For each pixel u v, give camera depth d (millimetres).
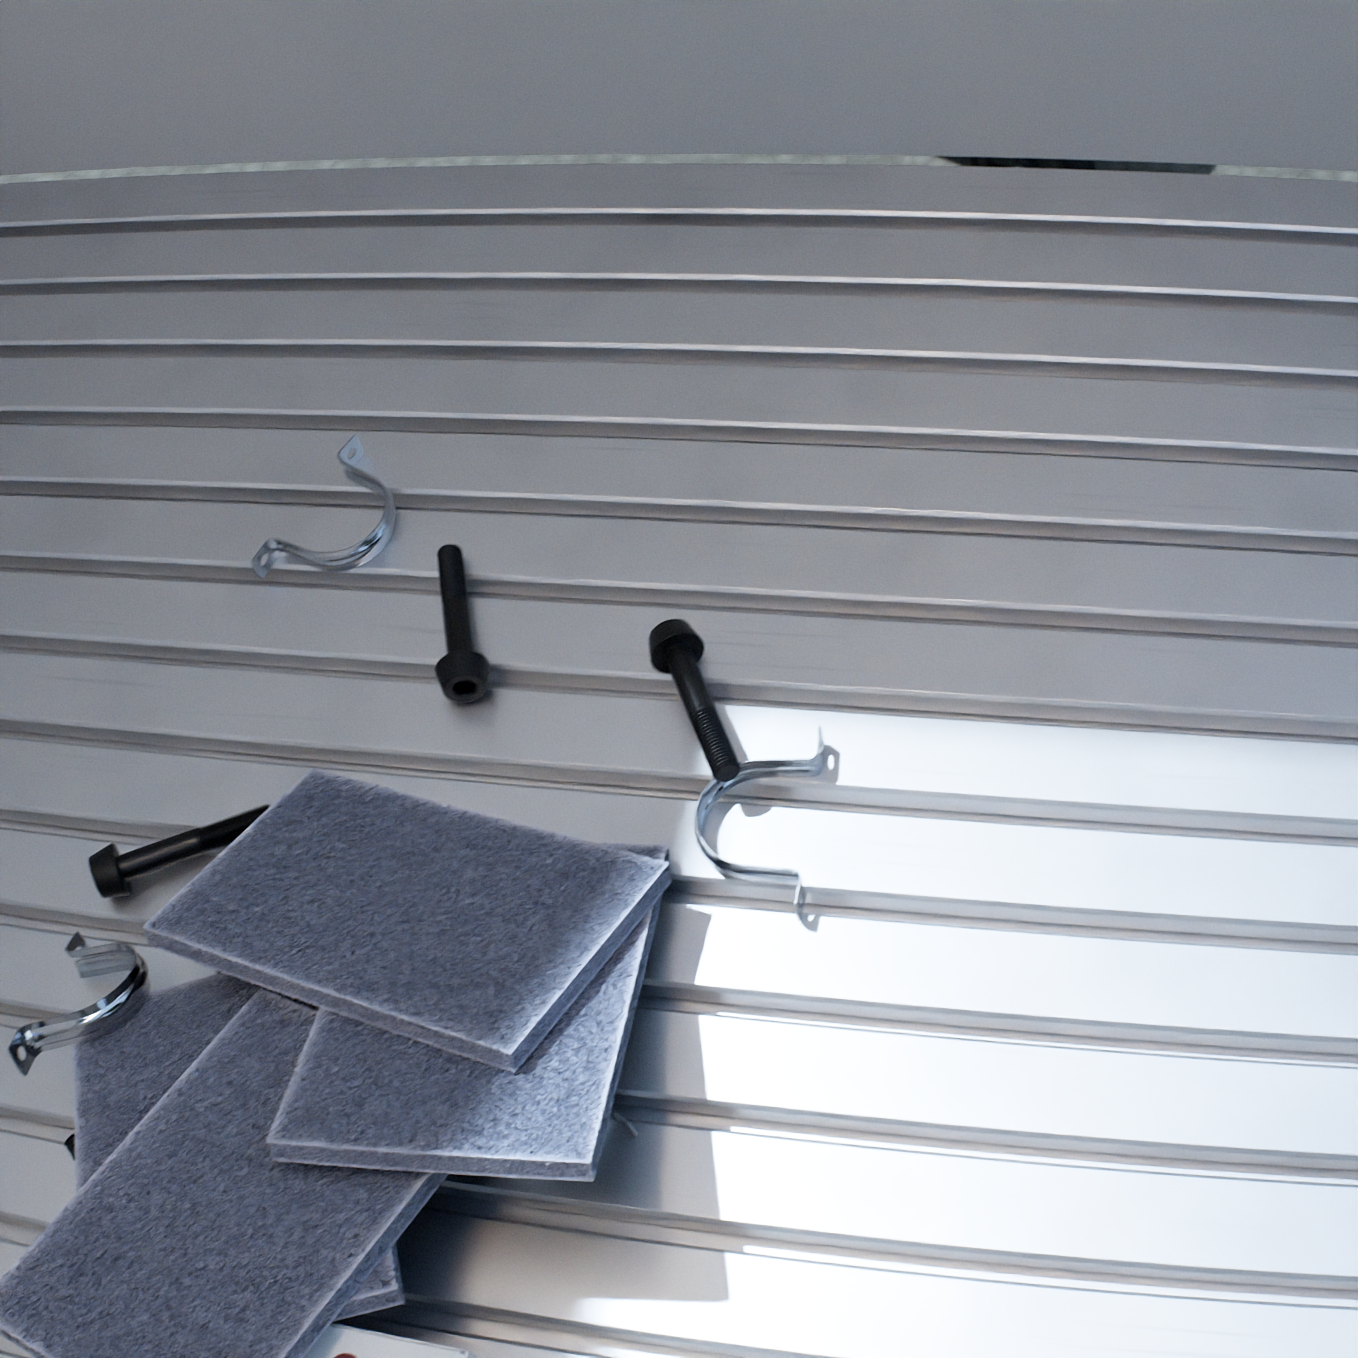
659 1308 614
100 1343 561
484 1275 630
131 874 728
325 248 917
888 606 754
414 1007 628
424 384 855
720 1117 660
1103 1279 605
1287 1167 614
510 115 907
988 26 812
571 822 721
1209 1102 619
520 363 852
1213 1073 625
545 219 908
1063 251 834
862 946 673
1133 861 672
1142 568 738
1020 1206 612
